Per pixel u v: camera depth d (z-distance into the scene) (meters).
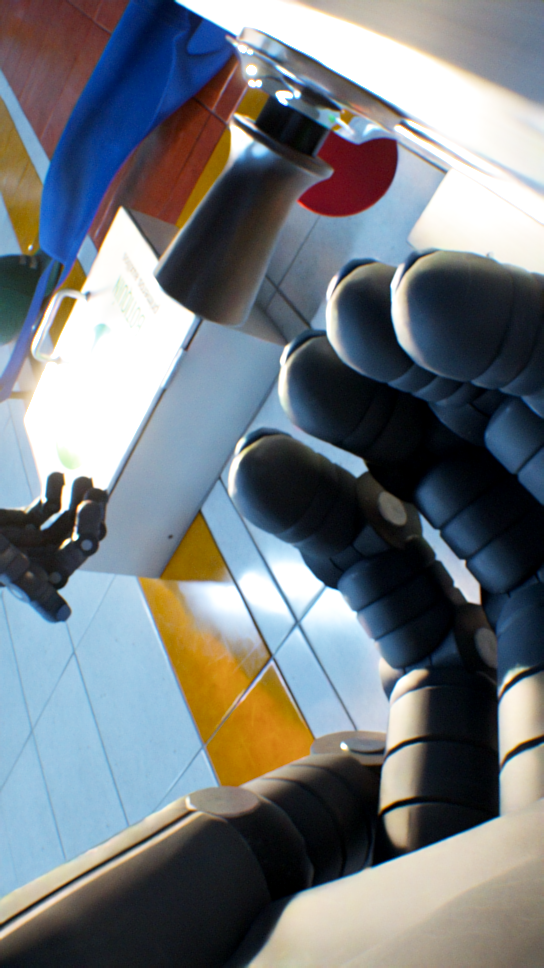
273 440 0.158
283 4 0.115
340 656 0.683
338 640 0.689
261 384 0.812
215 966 0.092
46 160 1.647
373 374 0.128
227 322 0.259
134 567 0.922
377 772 0.158
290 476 0.153
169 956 0.088
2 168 1.975
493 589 0.152
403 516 0.167
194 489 0.876
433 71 0.085
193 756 0.842
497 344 0.097
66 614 0.585
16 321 1.443
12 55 2.191
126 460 0.892
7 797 1.272
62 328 1.364
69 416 0.939
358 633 0.670
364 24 0.096
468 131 0.126
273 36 0.205
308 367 0.142
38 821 1.156
